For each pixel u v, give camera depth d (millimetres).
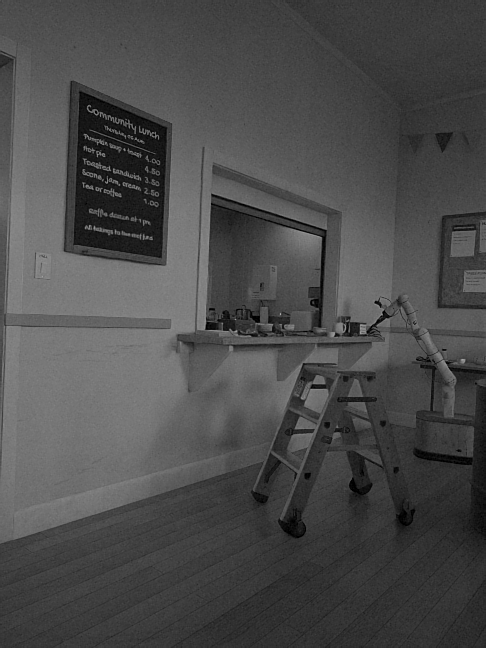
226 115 3056
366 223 4545
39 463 2225
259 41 3266
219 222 8912
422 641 1574
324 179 3958
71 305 2311
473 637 1606
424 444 3728
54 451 2279
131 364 2590
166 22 2665
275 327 3515
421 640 1578
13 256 2081
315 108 3812
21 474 2164
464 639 1593
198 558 2045
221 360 2746
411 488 3042
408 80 4399
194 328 2928
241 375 3278
